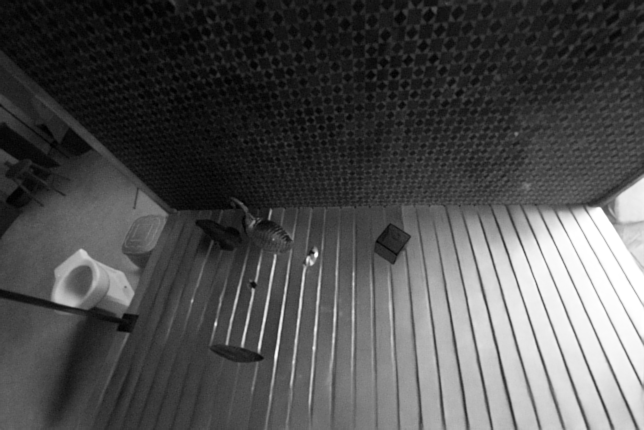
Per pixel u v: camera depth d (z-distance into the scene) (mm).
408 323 641
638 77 411
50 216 2484
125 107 575
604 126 505
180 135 646
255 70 483
